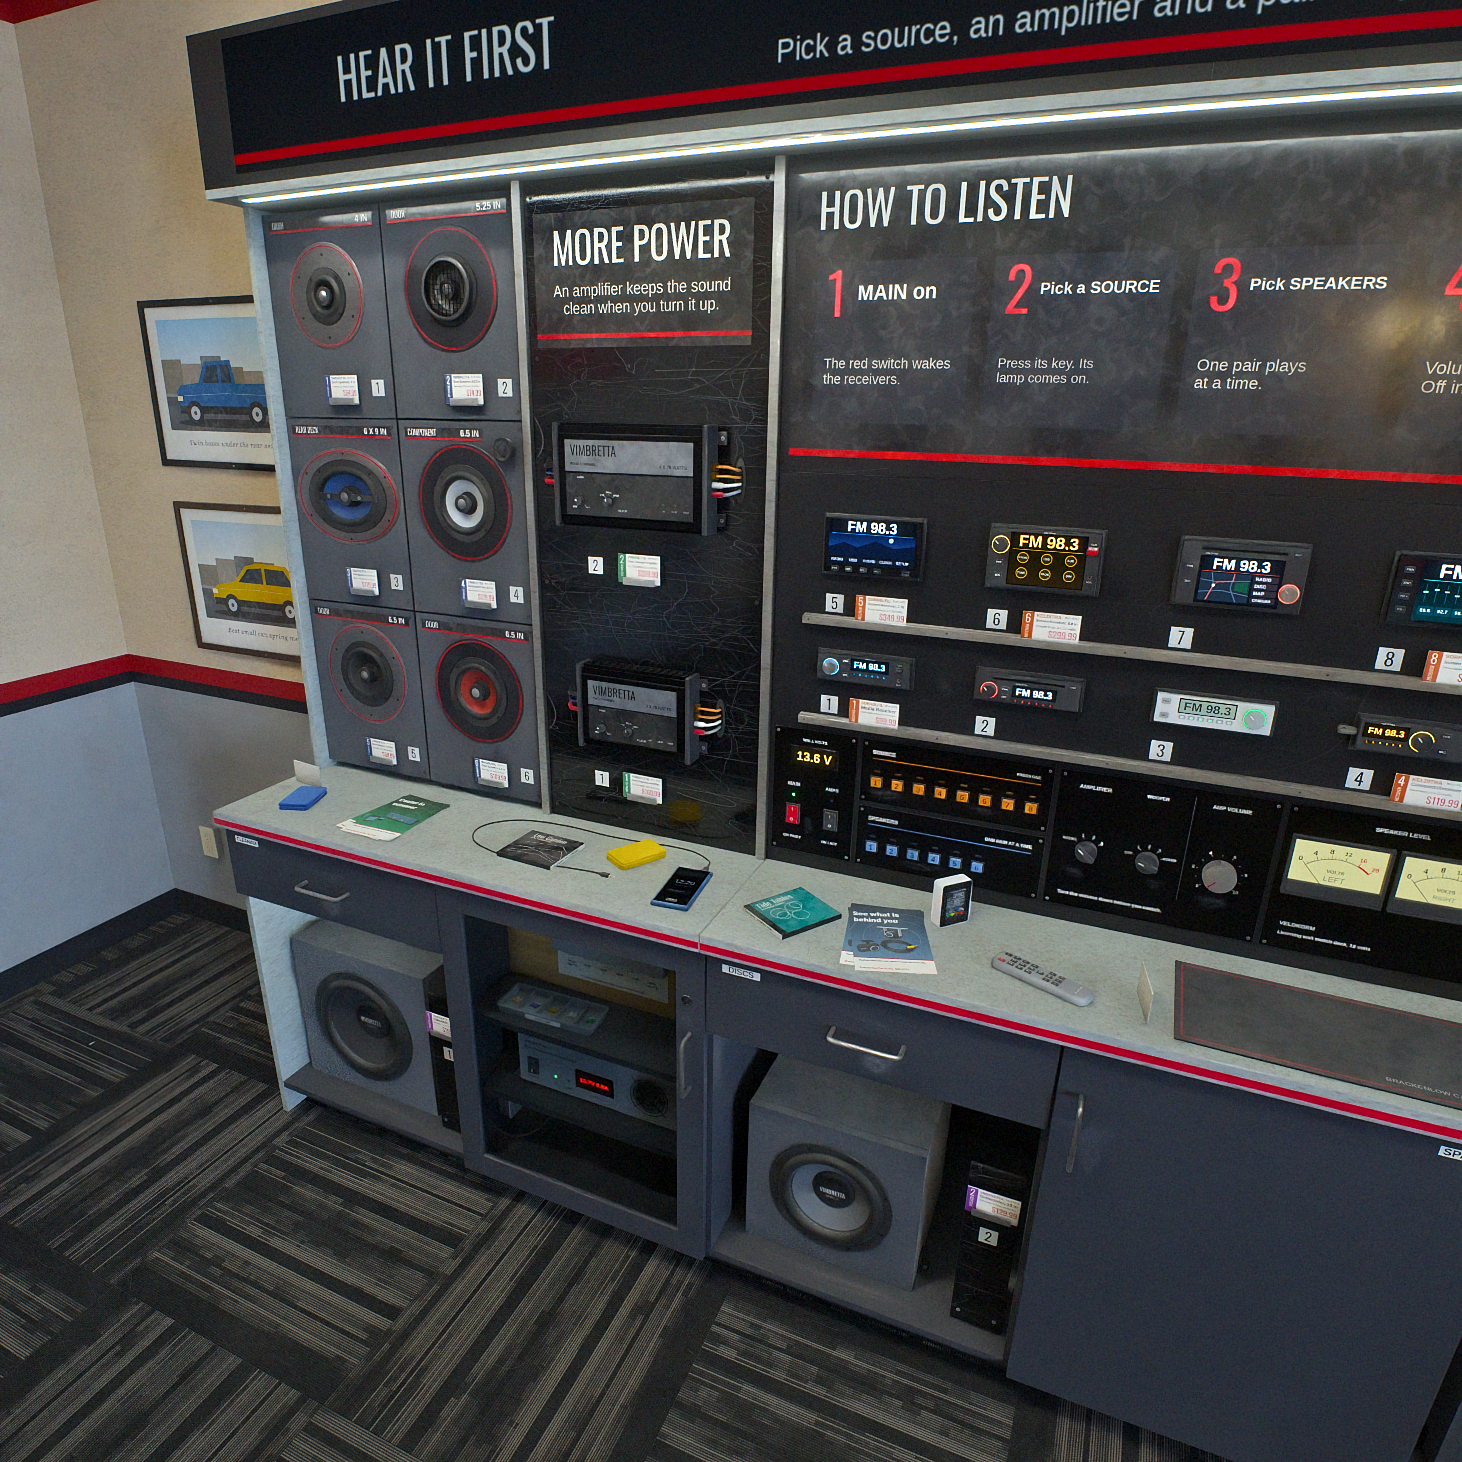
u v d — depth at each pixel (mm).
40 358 2738
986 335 1511
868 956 1630
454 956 2000
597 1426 1719
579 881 1877
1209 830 1597
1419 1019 1466
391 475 2083
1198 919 1650
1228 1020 1462
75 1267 2009
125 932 3265
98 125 2509
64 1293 1947
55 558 2868
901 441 1616
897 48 1334
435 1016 2170
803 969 1623
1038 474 1543
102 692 3070
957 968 1601
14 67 2547
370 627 2242
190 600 2893
